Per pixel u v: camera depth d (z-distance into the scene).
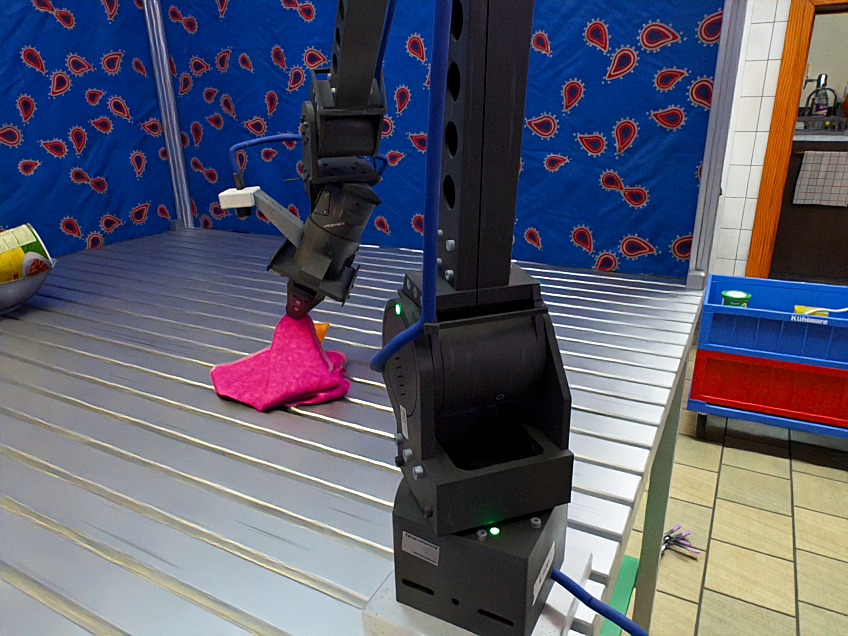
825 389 1.905
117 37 1.400
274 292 1.060
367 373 0.731
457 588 0.347
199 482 0.532
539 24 1.063
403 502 0.362
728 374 2.023
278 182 1.461
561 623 0.357
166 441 0.593
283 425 0.617
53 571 0.429
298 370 0.664
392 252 1.315
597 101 1.060
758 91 2.764
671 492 1.873
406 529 0.351
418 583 0.361
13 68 1.220
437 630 0.354
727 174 2.926
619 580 1.230
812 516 1.753
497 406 0.375
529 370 0.342
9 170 1.240
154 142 1.529
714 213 0.993
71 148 1.343
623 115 1.044
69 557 0.442
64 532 0.480
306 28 1.289
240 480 0.528
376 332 0.861
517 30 0.275
